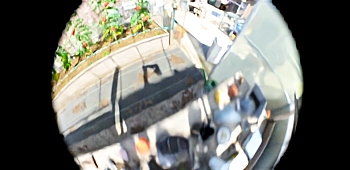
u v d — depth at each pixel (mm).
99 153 272
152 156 135
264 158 275
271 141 350
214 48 1424
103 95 1170
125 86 1303
